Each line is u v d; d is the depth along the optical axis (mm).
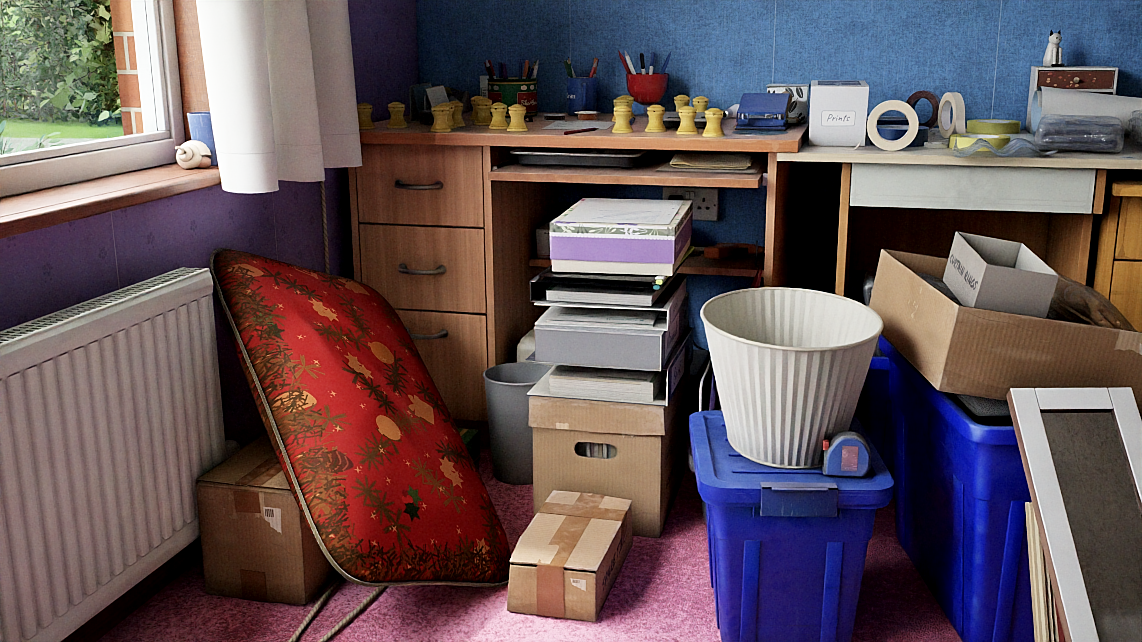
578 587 1939
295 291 2161
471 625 1947
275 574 2002
